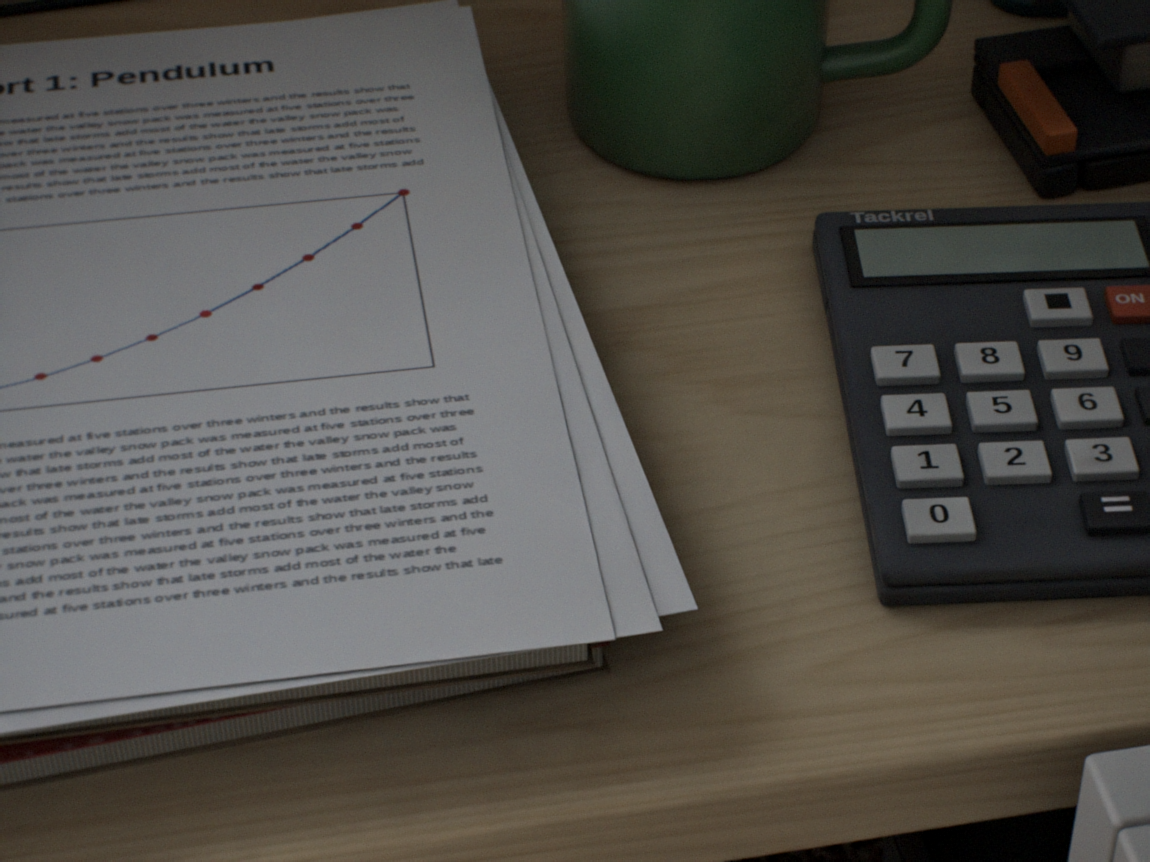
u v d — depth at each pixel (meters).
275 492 0.648
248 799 0.609
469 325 0.697
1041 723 0.630
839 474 0.695
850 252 0.743
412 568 0.628
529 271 0.714
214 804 0.608
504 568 0.629
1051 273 0.737
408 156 0.753
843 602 0.660
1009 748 0.625
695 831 0.619
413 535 0.637
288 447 0.660
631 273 0.758
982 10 0.864
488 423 0.668
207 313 0.699
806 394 0.719
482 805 0.609
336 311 0.700
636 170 0.790
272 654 0.607
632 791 0.613
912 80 0.833
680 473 0.694
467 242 0.723
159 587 0.623
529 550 0.634
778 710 0.632
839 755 0.622
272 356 0.686
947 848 1.309
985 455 0.677
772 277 0.757
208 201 0.736
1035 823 1.311
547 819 0.607
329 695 0.616
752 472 0.695
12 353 0.686
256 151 0.754
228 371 0.681
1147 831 0.566
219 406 0.671
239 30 0.800
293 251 0.719
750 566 0.669
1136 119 0.790
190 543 0.634
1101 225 0.753
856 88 0.829
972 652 0.647
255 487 0.649
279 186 0.742
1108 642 0.651
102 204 0.734
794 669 0.642
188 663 0.604
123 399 0.673
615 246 0.767
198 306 0.701
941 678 0.641
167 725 0.612
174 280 0.709
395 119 0.767
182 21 0.853
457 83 0.781
